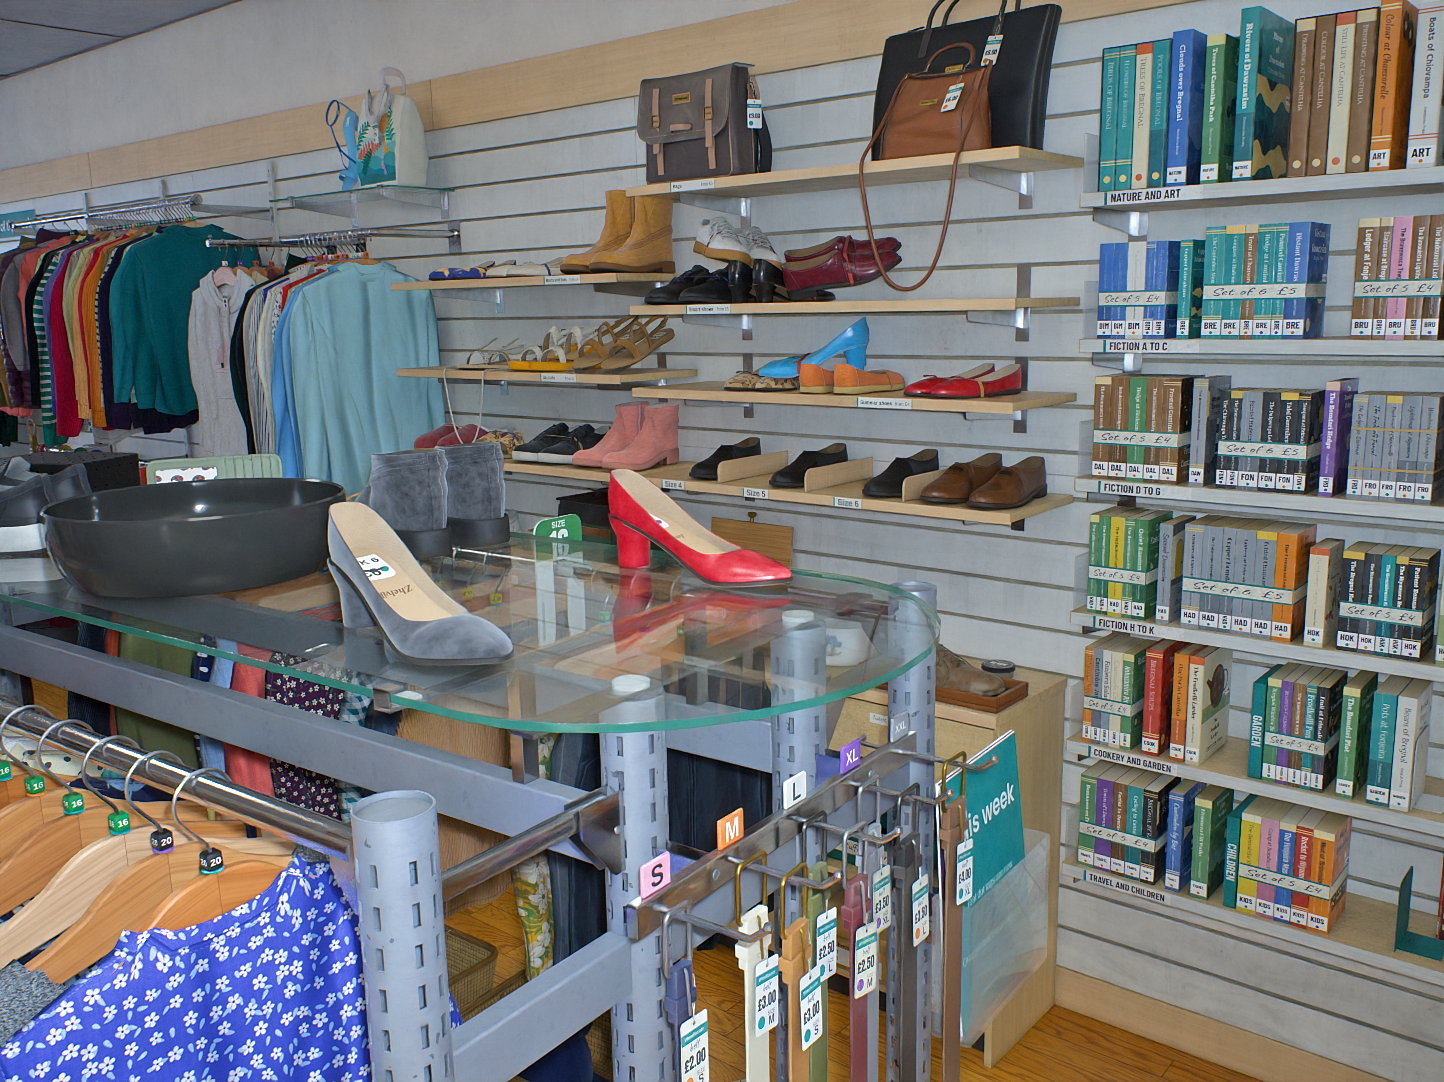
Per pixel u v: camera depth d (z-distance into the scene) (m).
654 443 3.215
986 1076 2.606
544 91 3.464
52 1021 0.889
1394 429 2.041
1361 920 2.292
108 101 5.162
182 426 4.415
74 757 1.388
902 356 2.878
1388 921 2.287
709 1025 2.811
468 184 3.751
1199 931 2.615
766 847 1.062
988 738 2.487
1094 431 2.376
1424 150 1.936
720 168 2.775
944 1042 1.271
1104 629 2.546
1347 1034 2.450
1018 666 2.809
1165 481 2.302
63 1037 0.895
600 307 3.471
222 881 0.987
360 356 3.663
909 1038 1.197
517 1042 0.931
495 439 3.554
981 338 2.728
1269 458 2.176
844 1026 2.796
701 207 2.962
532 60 3.475
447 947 2.339
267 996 1.028
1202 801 2.352
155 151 4.915
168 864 1.023
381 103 3.686
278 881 1.026
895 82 2.669
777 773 1.245
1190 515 2.401
